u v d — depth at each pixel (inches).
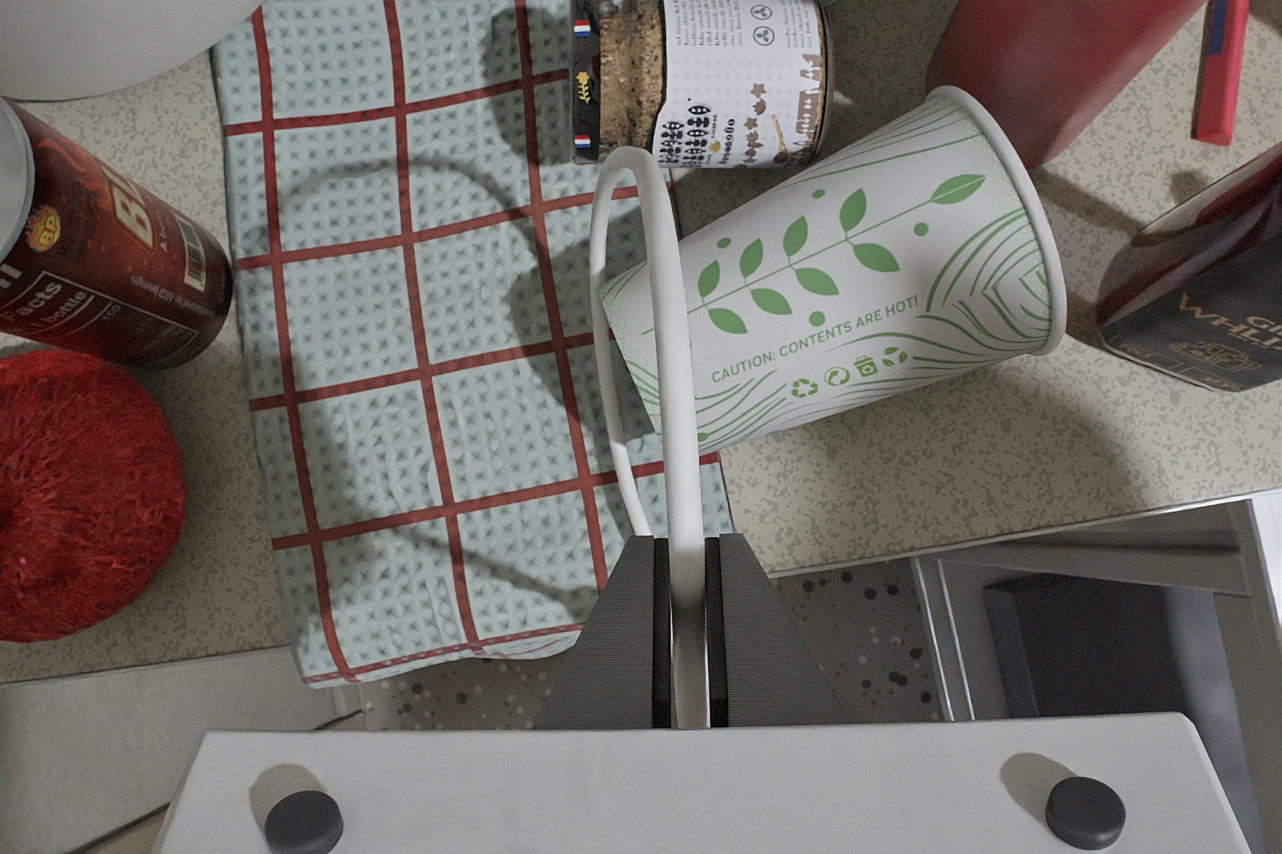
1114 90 11.51
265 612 13.87
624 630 5.49
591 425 13.86
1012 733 3.70
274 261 14.13
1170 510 13.61
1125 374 13.79
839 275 11.18
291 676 40.99
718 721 5.25
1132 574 20.20
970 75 12.24
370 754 3.71
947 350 11.59
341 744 3.75
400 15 14.38
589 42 12.04
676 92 12.19
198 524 14.00
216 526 13.99
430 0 14.40
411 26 14.39
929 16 14.30
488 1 14.38
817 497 13.78
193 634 13.88
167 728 30.88
